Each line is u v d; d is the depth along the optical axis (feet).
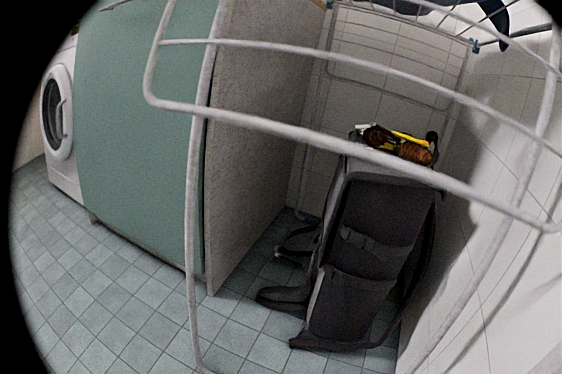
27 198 2.742
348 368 2.279
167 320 2.231
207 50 0.938
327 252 2.103
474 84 2.500
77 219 2.863
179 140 1.789
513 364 0.825
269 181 3.257
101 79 1.707
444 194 1.608
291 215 4.142
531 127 1.209
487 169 1.823
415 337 2.219
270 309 2.678
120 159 2.058
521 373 0.741
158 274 2.642
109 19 1.390
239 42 0.683
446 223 2.516
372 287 2.010
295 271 3.207
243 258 3.188
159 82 1.603
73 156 2.635
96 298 2.092
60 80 1.933
